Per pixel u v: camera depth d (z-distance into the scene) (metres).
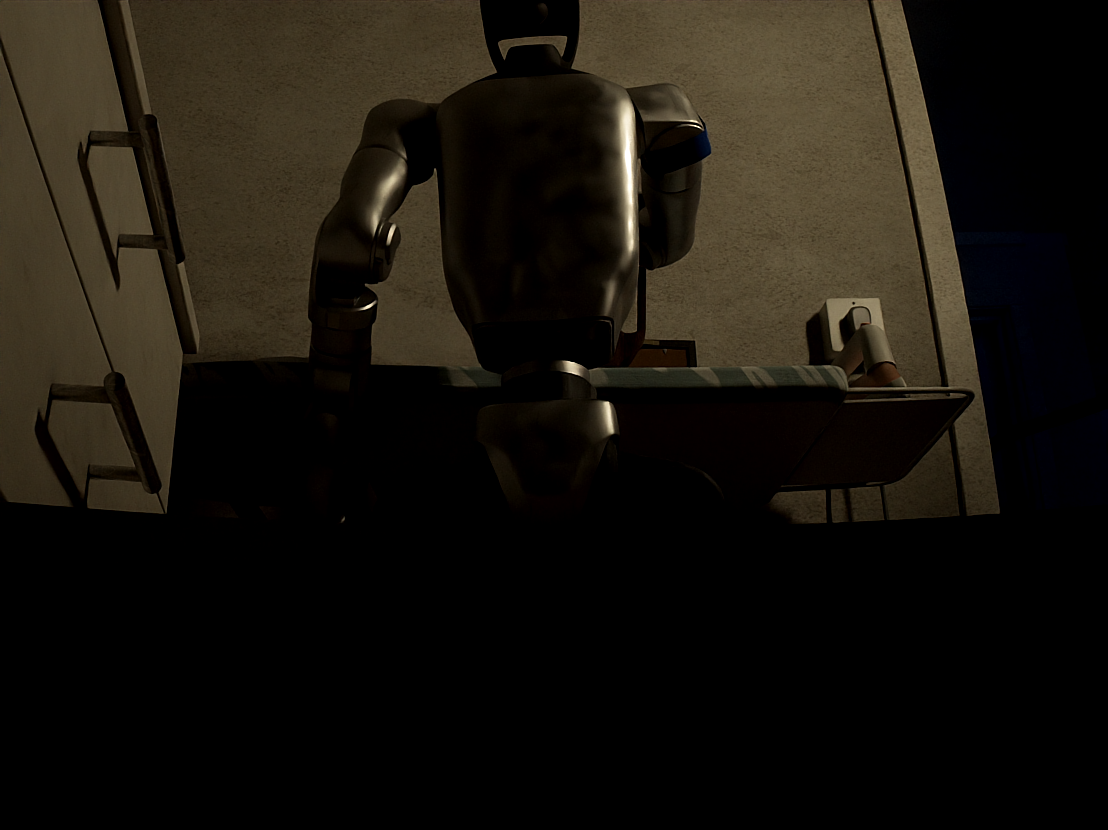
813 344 1.939
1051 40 3.242
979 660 0.081
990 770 0.075
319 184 2.153
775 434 1.528
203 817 0.077
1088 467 3.507
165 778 0.079
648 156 1.473
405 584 0.088
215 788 0.079
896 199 2.072
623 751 0.079
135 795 0.078
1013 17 3.185
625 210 1.372
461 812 0.077
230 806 0.078
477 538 0.090
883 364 1.566
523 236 1.374
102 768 0.079
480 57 2.278
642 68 2.248
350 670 0.084
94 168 0.899
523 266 1.356
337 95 2.249
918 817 0.074
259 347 1.995
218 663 0.084
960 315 1.932
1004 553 0.086
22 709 0.082
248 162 2.183
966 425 1.828
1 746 0.080
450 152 1.452
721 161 2.135
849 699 0.080
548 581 0.087
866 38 2.258
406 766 0.079
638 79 2.236
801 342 1.943
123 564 0.089
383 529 0.091
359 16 2.341
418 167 1.510
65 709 0.082
